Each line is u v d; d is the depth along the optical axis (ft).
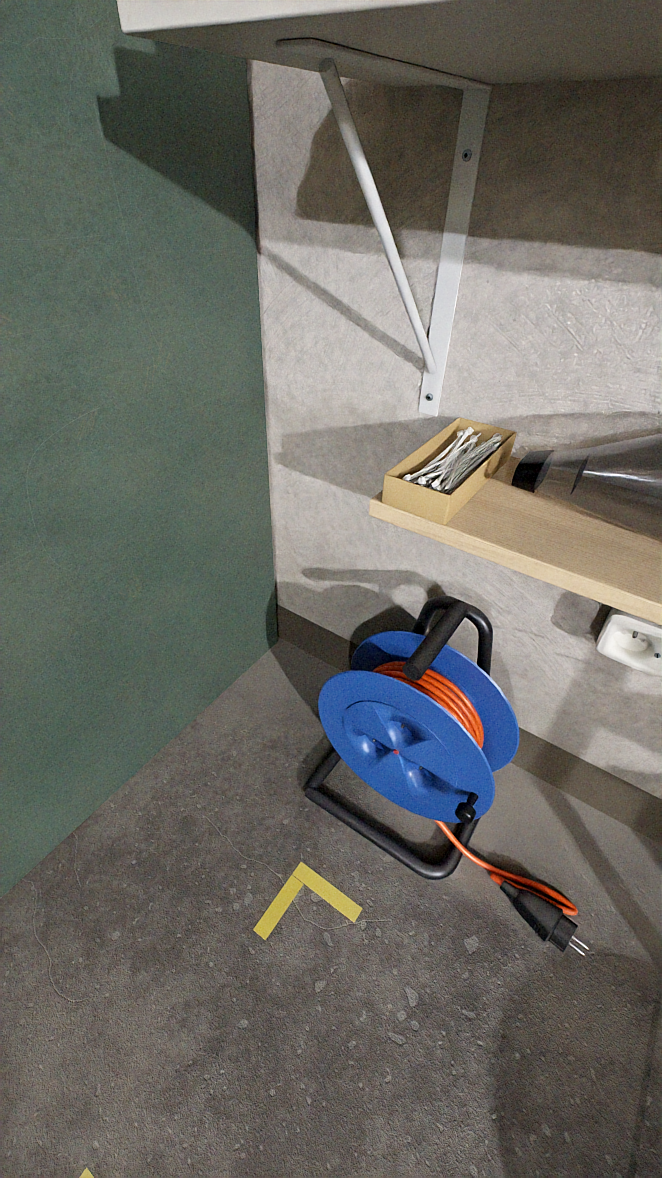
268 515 2.751
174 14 0.837
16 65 1.213
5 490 1.563
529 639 2.273
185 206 1.690
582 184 1.394
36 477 1.627
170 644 2.491
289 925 2.161
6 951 2.072
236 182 1.812
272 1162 1.662
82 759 2.296
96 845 2.388
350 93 1.591
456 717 2.042
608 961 2.095
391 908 2.219
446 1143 1.702
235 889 2.261
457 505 1.536
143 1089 1.781
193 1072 1.815
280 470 2.611
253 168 1.885
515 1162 1.675
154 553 2.171
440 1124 1.735
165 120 1.535
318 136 1.705
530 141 1.409
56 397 1.582
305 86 1.651
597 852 2.420
